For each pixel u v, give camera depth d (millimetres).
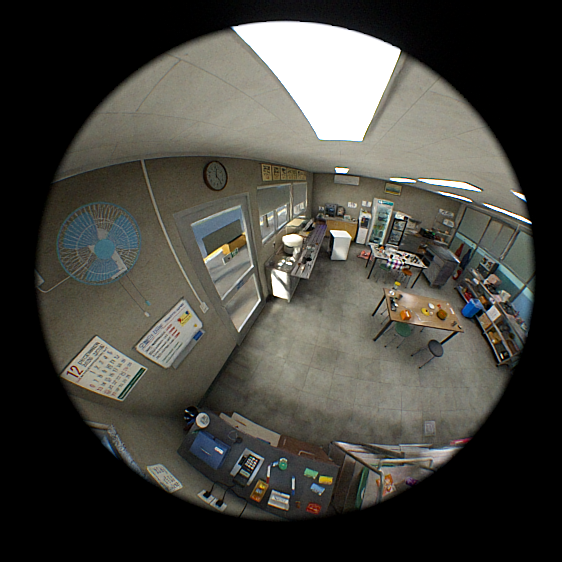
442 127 230
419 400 1148
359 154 1167
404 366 1650
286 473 442
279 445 701
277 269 2547
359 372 1745
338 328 2450
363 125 445
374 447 723
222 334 1756
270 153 1380
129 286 644
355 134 585
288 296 2884
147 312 785
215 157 1041
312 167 3142
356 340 2207
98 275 355
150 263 778
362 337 2238
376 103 247
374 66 104
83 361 298
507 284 1223
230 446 586
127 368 581
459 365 1285
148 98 142
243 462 476
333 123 485
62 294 241
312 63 134
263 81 217
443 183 1225
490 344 1235
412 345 1909
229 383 1691
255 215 1982
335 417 1274
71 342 257
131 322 659
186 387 1148
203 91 209
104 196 386
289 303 3022
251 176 1640
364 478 335
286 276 2567
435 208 3564
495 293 1408
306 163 2380
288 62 134
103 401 334
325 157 1612
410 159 843
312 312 2798
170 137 442
